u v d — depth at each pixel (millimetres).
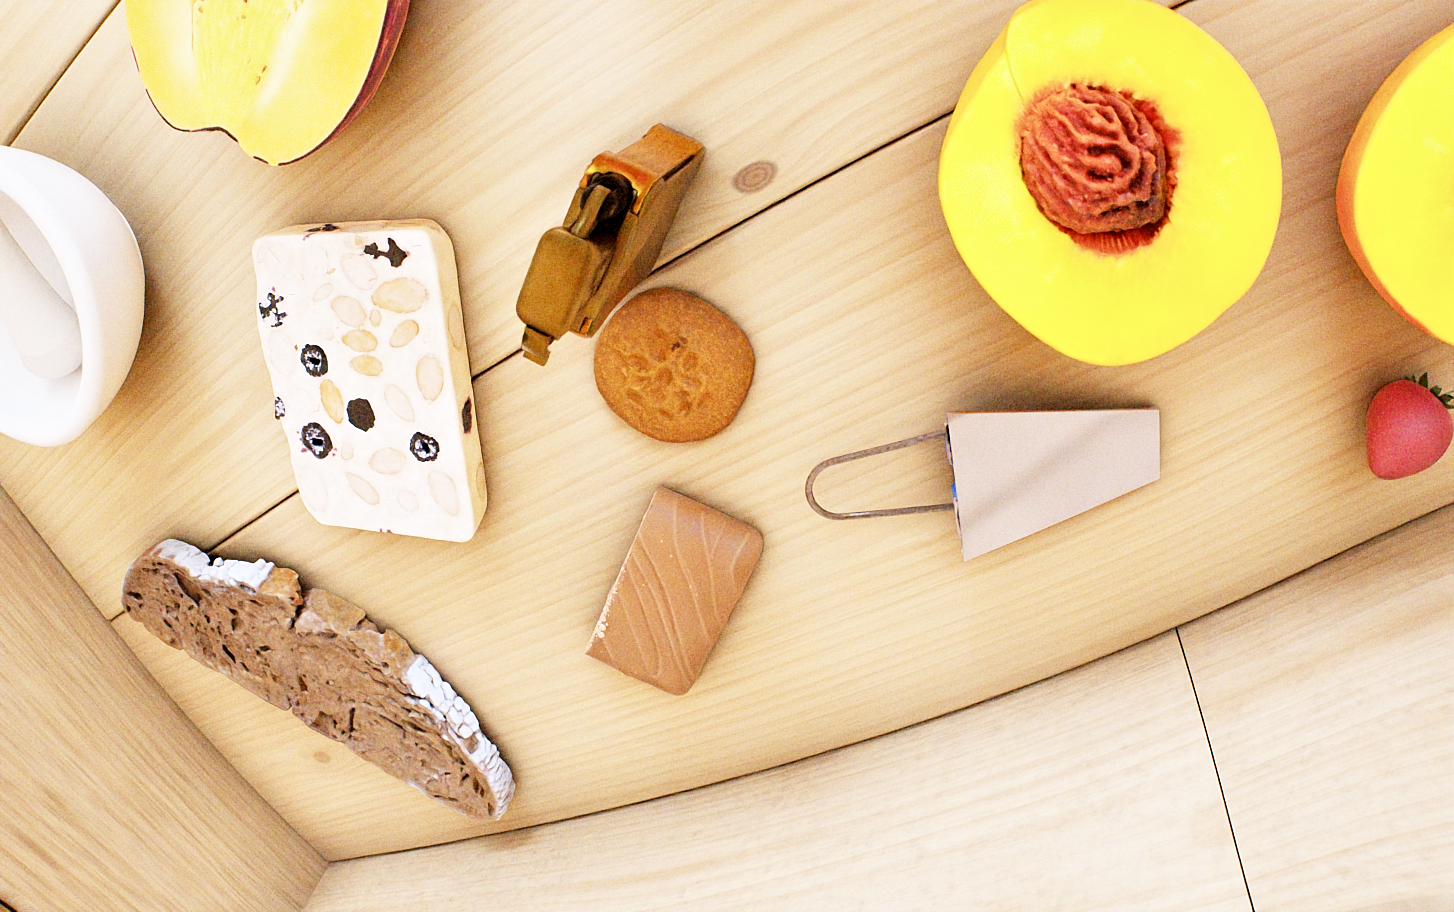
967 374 227
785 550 261
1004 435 219
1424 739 168
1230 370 211
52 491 323
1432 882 145
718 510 259
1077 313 178
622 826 322
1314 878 158
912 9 189
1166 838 192
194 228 250
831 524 254
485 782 315
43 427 244
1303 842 167
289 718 351
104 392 235
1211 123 152
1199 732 214
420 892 347
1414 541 214
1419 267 153
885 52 195
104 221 226
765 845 274
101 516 322
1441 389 186
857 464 244
